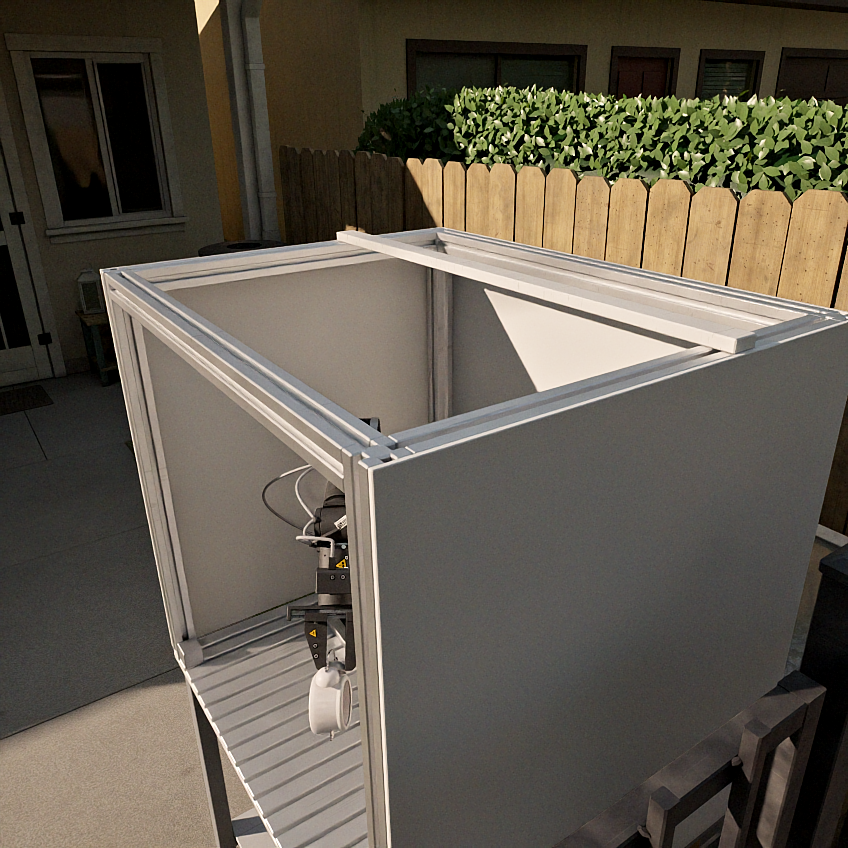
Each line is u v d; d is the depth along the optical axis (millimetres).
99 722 2255
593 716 802
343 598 1114
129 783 2050
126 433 4244
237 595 1522
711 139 2305
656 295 1060
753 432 797
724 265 1939
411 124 3558
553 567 674
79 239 4940
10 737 2207
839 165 2015
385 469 525
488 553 617
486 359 1488
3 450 4060
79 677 2435
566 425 620
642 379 678
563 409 615
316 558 1607
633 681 827
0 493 3607
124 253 5143
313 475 1531
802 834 800
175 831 1913
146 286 1059
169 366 1285
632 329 1153
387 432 1604
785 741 710
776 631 1005
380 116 3856
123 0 4654
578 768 821
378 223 3344
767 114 2186
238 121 3986
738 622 929
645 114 2568
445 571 595
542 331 1328
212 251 3648
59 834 1910
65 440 4169
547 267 1234
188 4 4866
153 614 2730
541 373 1358
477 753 702
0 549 3149
